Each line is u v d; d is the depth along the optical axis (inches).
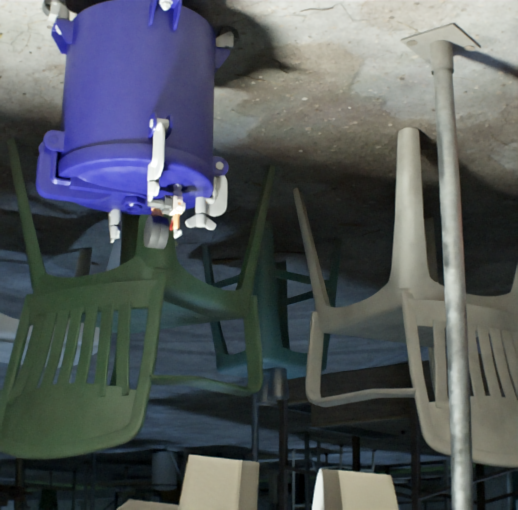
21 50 89.36
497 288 165.36
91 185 76.42
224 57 83.72
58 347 98.22
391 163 114.55
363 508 3.53
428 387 220.59
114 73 75.25
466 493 76.06
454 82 95.11
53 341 98.91
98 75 75.63
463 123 103.94
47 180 75.90
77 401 93.44
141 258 98.12
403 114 102.12
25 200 106.31
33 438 94.09
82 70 76.69
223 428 332.75
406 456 419.19
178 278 99.28
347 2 81.69
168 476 390.61
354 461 262.10
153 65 75.59
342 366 229.28
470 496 76.13
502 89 96.28
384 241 141.78
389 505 3.57
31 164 115.22
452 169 83.50
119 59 75.52
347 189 122.51
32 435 94.36
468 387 78.69
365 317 109.17
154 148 73.20
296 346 208.68
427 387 220.74
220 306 105.25
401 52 89.68
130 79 74.99
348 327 112.88
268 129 105.97
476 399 100.34
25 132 106.63
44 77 94.49
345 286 164.34
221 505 3.45
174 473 392.79
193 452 393.68
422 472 488.29
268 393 133.38
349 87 96.49
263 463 407.76
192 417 308.75
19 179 106.87
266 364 131.79
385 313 106.79
